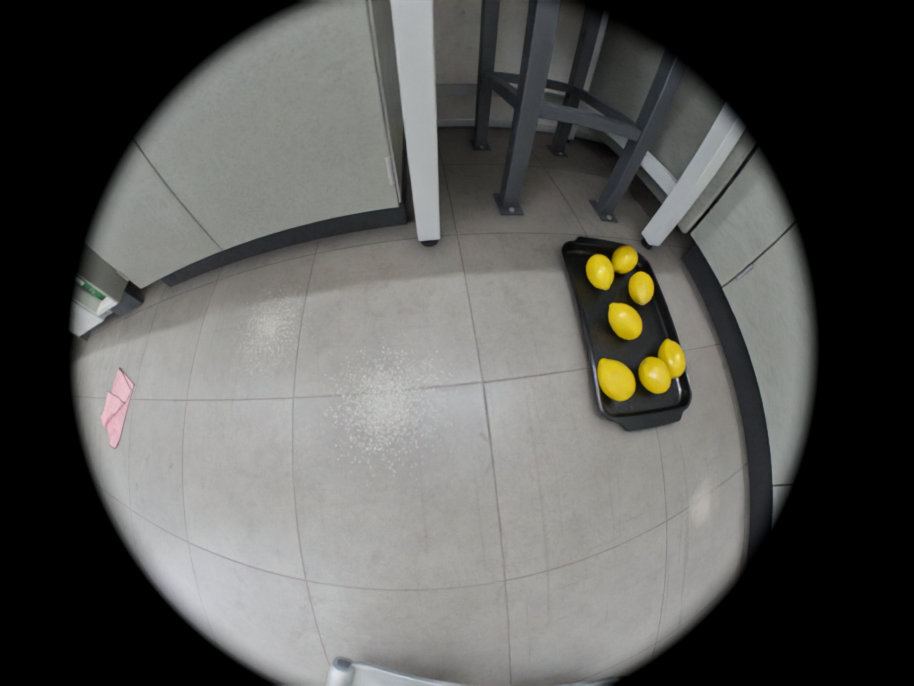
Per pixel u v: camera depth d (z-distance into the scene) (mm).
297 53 138
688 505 294
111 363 417
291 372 411
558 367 409
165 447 339
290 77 165
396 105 397
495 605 264
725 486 292
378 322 444
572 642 215
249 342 434
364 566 292
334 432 373
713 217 335
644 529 291
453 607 265
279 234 488
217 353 426
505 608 261
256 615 225
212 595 223
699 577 219
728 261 326
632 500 316
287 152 268
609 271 419
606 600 246
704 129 237
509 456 358
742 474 292
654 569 255
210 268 514
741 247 281
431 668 209
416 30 138
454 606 266
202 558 256
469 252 503
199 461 338
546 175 632
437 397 394
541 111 324
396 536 313
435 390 398
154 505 280
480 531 316
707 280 442
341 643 224
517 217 547
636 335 389
